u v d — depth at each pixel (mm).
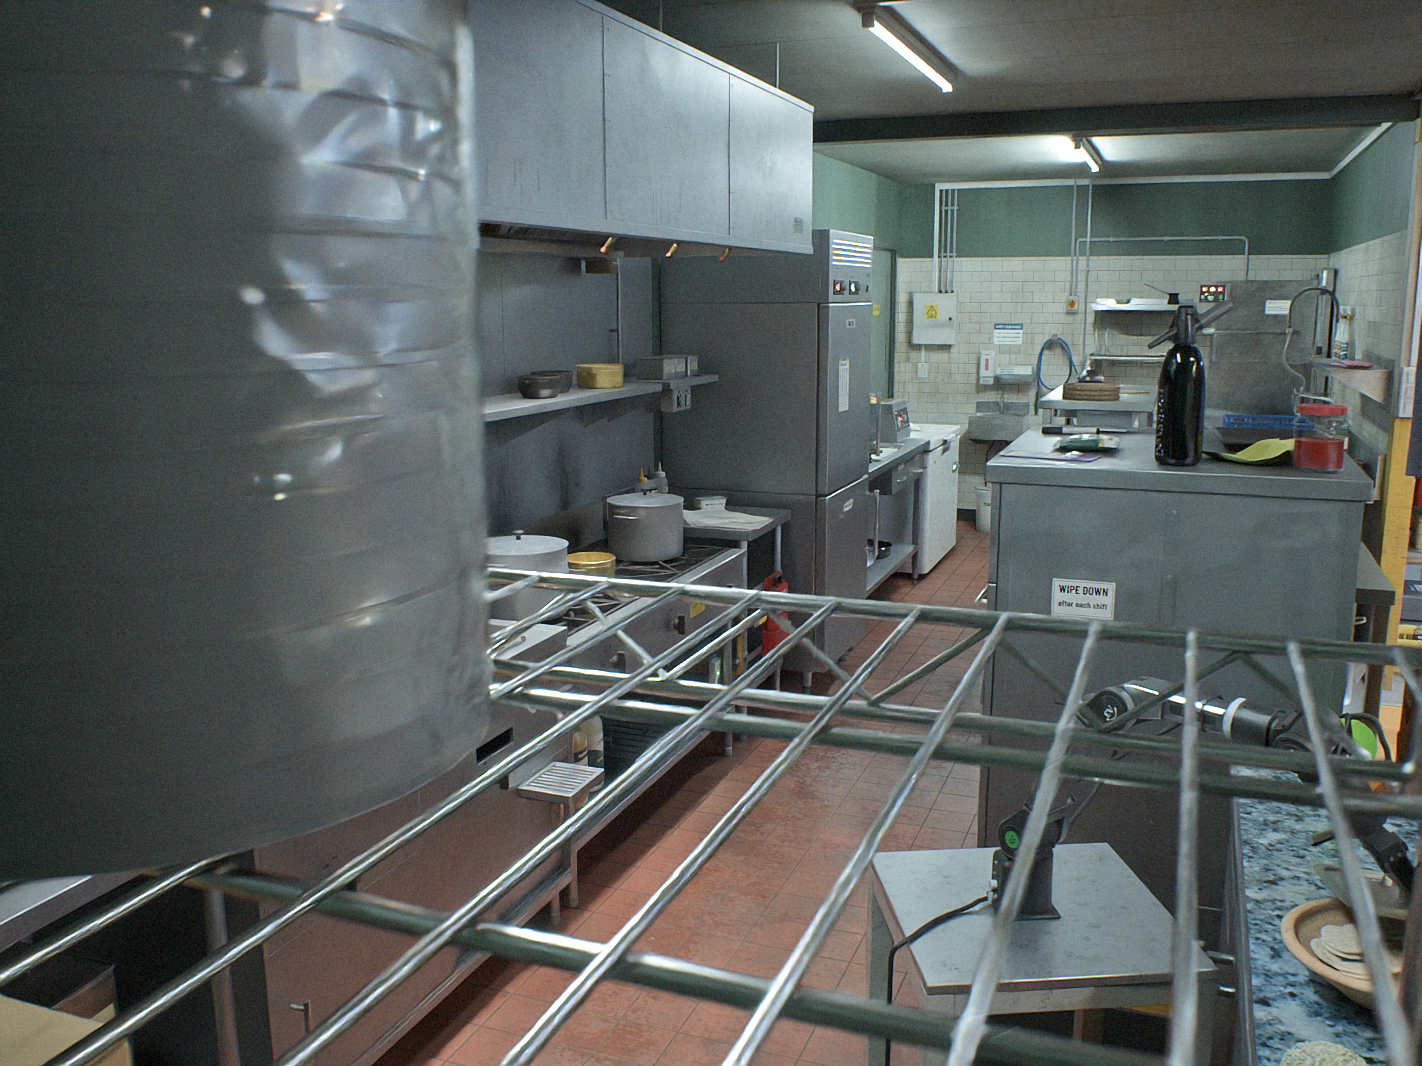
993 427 8906
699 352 5149
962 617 364
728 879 3645
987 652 322
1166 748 348
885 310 9082
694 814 4108
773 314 5000
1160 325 8667
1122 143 6676
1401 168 5315
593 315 4616
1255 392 8479
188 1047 2349
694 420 5212
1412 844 1871
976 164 7771
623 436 4931
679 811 4132
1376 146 6134
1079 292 8830
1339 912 1548
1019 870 198
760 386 5076
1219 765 2380
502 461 4073
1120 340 8785
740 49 4142
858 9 3482
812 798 4234
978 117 5590
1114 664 2421
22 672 188
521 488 4201
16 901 1759
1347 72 4498
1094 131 5456
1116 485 2353
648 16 3644
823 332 4938
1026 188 8835
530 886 3221
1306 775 1457
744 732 281
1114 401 3146
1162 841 2448
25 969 172
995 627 344
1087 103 5295
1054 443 2663
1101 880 1935
